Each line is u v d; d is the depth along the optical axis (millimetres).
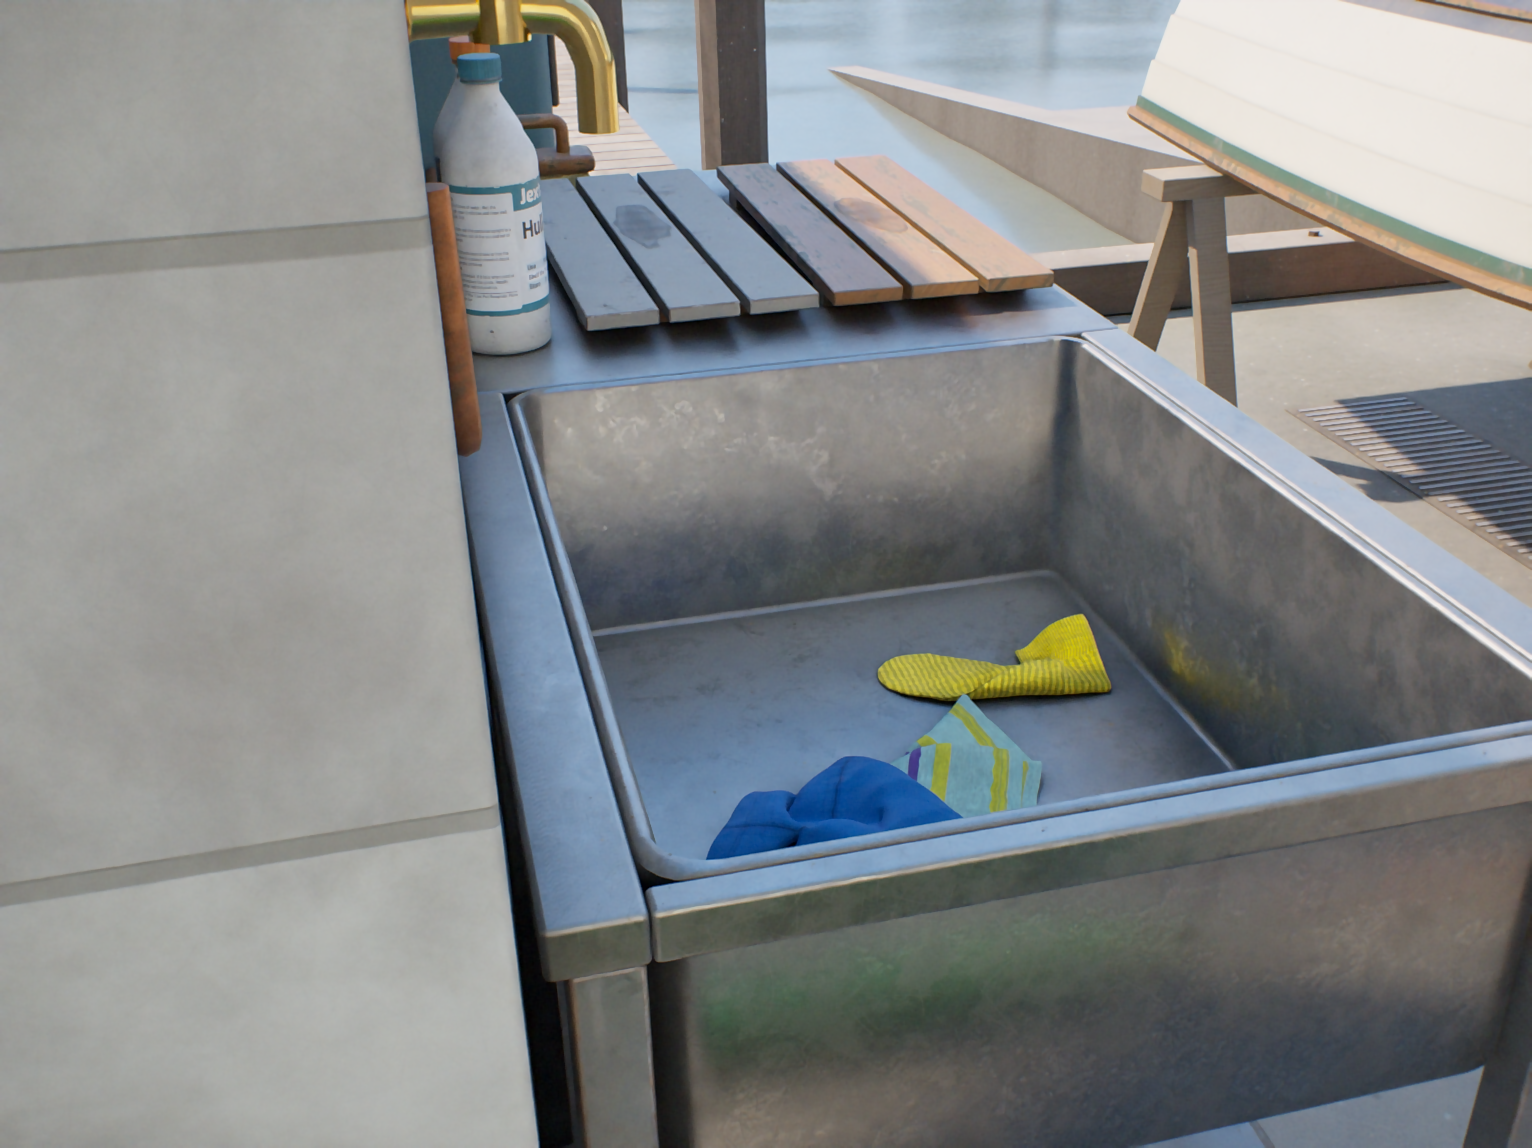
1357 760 746
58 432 424
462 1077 563
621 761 755
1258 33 2976
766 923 671
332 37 397
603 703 803
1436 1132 1646
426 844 514
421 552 467
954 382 1307
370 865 512
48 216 399
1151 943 764
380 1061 550
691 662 1284
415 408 446
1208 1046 809
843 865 679
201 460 438
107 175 399
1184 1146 1061
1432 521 2985
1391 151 2486
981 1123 792
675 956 666
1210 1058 814
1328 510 999
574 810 720
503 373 1260
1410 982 827
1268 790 724
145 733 471
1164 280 3172
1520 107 2264
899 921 716
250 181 408
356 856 509
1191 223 2972
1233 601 1106
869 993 732
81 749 468
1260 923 777
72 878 487
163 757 476
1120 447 1252
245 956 516
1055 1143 814
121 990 510
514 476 1071
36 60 383
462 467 1087
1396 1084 863
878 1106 768
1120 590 1286
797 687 1246
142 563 447
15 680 453
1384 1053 848
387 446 449
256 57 395
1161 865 714
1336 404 3538
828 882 671
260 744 482
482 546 973
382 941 527
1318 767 742
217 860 497
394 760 497
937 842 693
